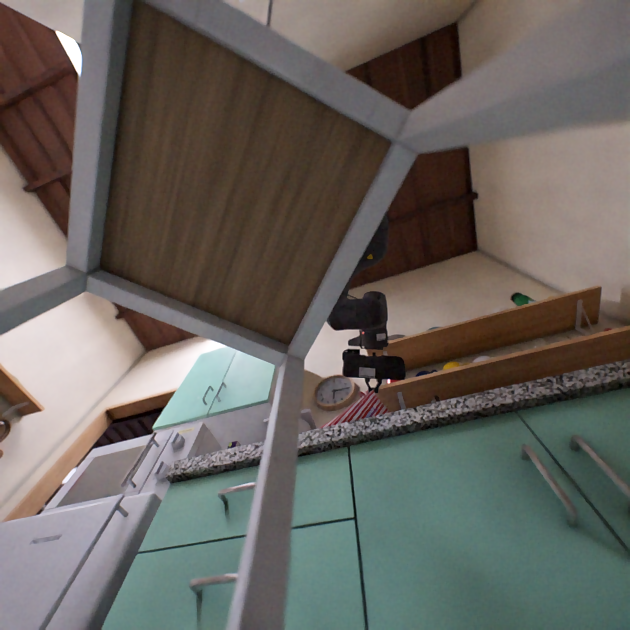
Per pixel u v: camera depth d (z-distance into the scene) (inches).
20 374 77.18
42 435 78.05
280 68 13.14
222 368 62.81
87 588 20.22
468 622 13.11
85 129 14.47
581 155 49.93
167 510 23.81
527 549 14.53
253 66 14.20
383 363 35.66
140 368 109.13
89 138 14.64
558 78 4.59
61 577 21.62
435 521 16.87
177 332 117.92
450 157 86.86
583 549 13.88
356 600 15.05
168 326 116.78
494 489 17.26
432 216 94.57
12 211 86.87
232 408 49.56
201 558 19.56
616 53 3.69
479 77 7.57
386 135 14.59
